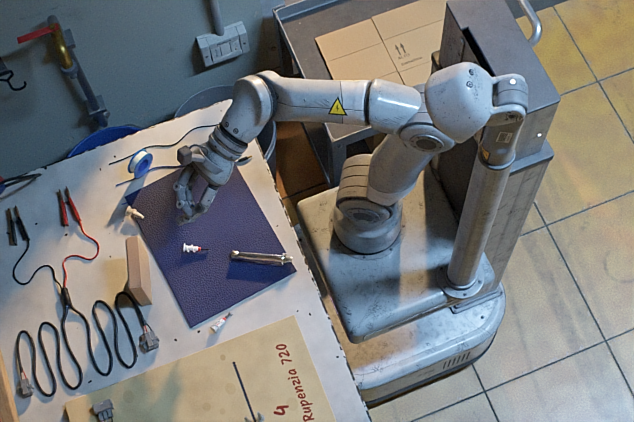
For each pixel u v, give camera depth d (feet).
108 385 5.009
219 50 7.340
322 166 7.660
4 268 5.301
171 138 5.583
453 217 5.945
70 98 7.349
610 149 8.337
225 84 8.015
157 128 5.614
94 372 5.040
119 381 5.015
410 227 5.930
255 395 4.905
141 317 5.120
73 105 7.445
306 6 7.222
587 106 8.517
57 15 6.449
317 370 4.994
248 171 5.475
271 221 5.344
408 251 5.867
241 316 5.130
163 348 5.077
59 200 5.455
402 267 5.828
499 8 4.694
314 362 5.012
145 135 5.599
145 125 8.102
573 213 8.110
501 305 6.992
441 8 7.167
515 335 7.707
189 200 4.954
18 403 4.989
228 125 4.714
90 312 5.176
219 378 4.949
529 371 7.585
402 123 4.483
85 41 6.812
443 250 5.860
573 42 8.794
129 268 4.955
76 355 5.082
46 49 6.721
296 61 6.952
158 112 8.002
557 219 8.095
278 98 4.660
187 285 5.202
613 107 8.514
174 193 5.427
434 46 7.035
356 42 7.077
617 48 8.748
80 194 5.464
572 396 7.487
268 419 4.853
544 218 8.103
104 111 7.430
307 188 8.314
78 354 5.084
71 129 7.727
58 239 5.357
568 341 7.667
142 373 4.977
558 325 7.724
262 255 5.194
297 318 5.112
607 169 8.261
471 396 7.536
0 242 5.366
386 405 7.528
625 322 7.707
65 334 5.116
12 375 5.052
